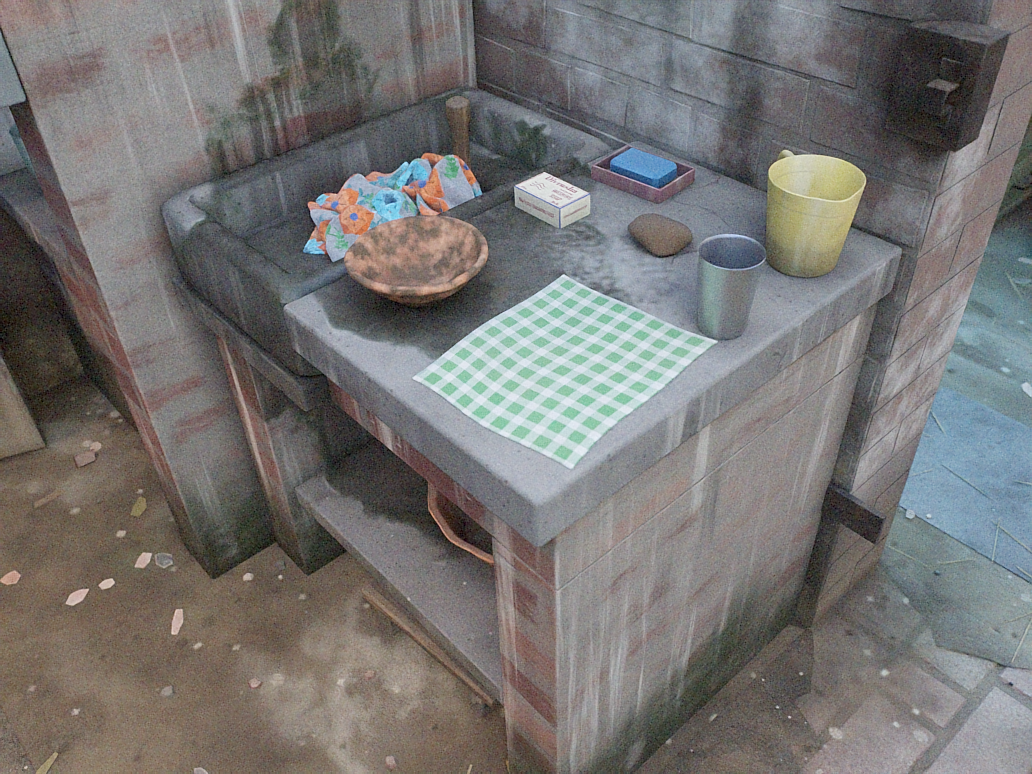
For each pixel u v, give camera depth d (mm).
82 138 1256
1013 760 1485
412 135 1566
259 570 1835
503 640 1191
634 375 999
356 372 1045
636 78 1392
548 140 1490
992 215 1292
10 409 2029
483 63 1644
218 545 1783
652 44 1339
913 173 1126
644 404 964
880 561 1793
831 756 1502
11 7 1128
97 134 1267
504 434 935
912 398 1442
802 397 1220
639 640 1236
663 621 1262
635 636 1220
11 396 2011
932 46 988
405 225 1162
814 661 1632
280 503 1714
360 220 1347
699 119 1336
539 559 1004
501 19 1555
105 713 1607
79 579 1835
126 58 1246
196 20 1285
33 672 1676
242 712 1599
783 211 1083
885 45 1078
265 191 1426
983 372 2212
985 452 2005
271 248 1404
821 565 1579
